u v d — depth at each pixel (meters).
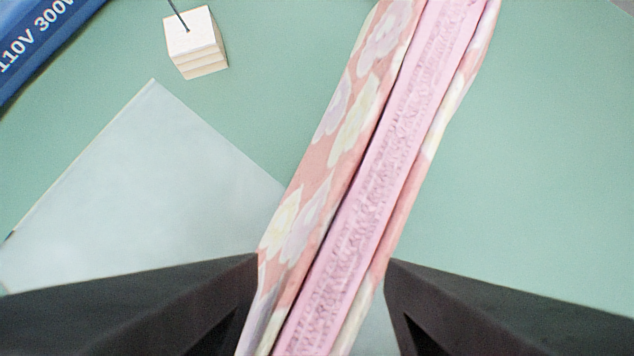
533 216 0.207
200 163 0.228
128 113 0.240
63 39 0.247
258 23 0.250
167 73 0.245
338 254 0.093
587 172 0.210
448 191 0.213
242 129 0.231
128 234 0.220
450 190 0.214
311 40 0.244
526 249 0.202
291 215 0.135
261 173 0.224
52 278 0.216
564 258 0.200
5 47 0.218
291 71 0.239
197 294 0.068
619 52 0.228
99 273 0.215
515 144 0.217
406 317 0.093
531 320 0.054
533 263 0.200
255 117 0.233
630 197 0.205
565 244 0.201
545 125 0.219
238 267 0.092
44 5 0.222
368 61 0.129
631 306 0.190
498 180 0.213
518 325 0.052
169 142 0.233
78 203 0.227
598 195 0.207
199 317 0.070
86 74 0.250
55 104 0.246
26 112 0.247
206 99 0.238
